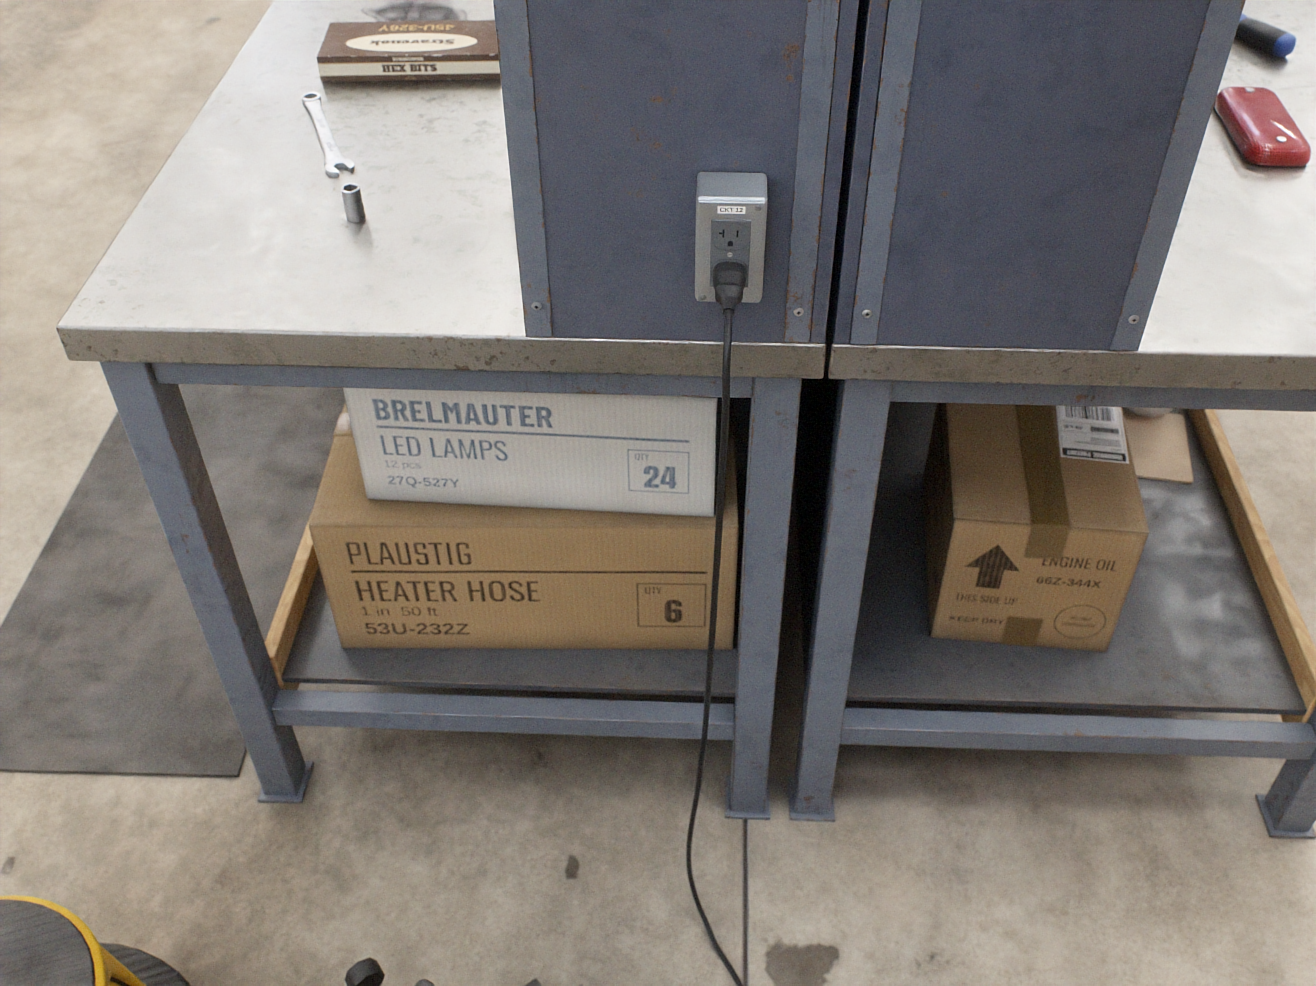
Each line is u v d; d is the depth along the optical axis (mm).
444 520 1664
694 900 1730
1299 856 1824
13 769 1933
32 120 3468
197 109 3512
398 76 1694
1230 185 1494
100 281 1355
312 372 1360
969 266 1201
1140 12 1032
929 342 1263
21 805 1892
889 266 1205
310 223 1438
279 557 2255
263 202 1472
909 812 1879
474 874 1807
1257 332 1282
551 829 1860
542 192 1167
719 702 2027
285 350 1304
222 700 2026
